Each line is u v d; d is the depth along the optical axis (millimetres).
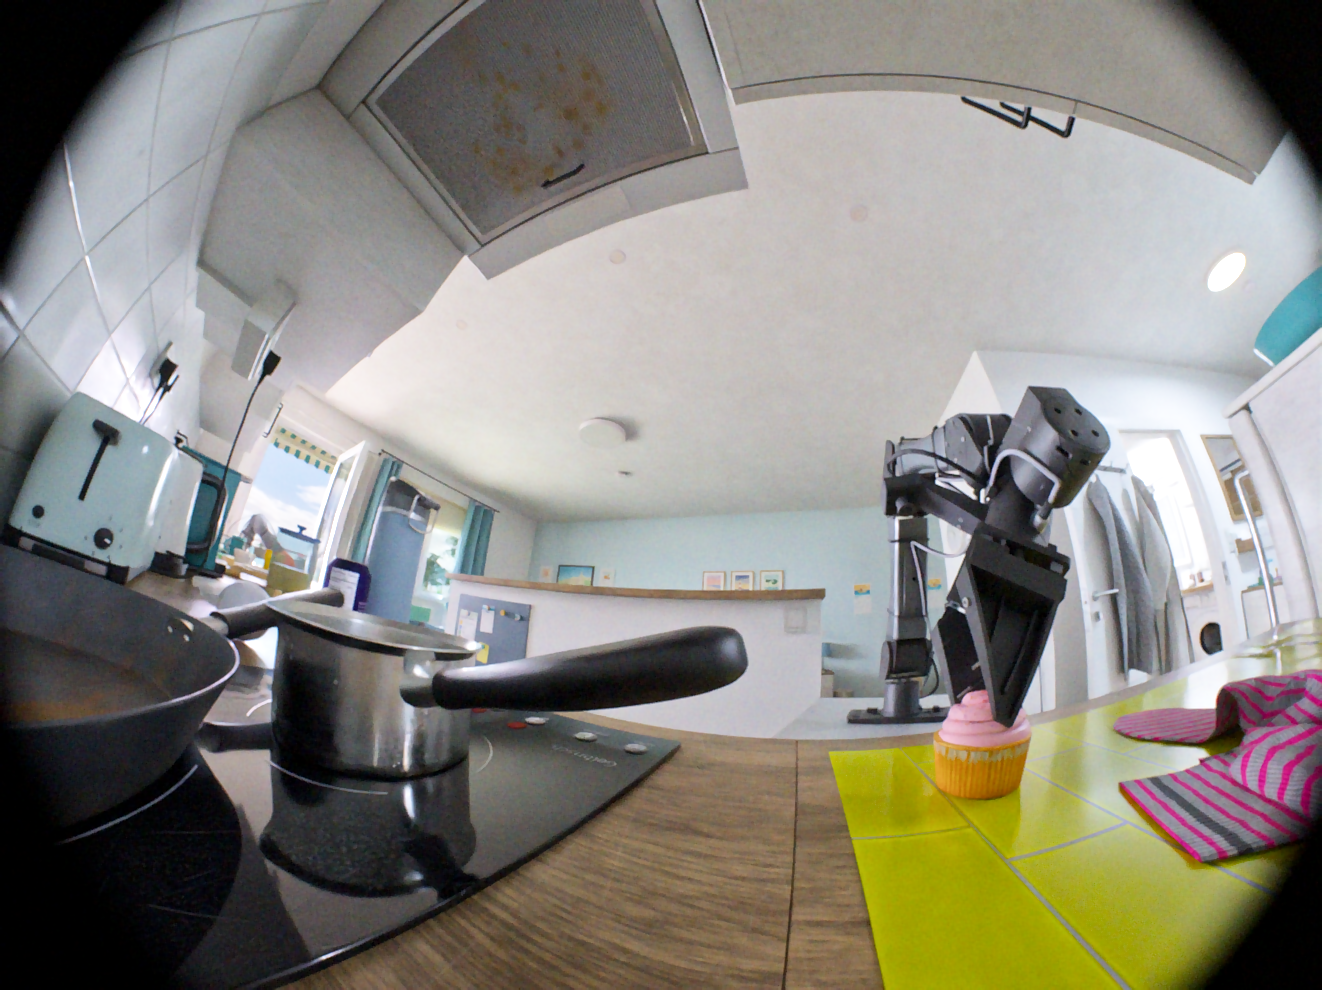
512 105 245
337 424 2697
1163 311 742
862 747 224
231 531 1575
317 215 210
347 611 181
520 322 1905
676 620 1234
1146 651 632
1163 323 801
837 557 4360
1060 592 120
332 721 91
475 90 212
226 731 58
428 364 2201
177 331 201
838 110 727
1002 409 1524
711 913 65
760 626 1136
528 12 135
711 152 326
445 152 284
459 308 1741
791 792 160
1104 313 1024
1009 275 1142
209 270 182
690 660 85
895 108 651
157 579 150
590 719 309
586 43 183
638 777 174
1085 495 1037
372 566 348
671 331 1993
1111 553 910
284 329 361
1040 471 159
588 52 194
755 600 1174
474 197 366
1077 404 143
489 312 1803
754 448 3263
